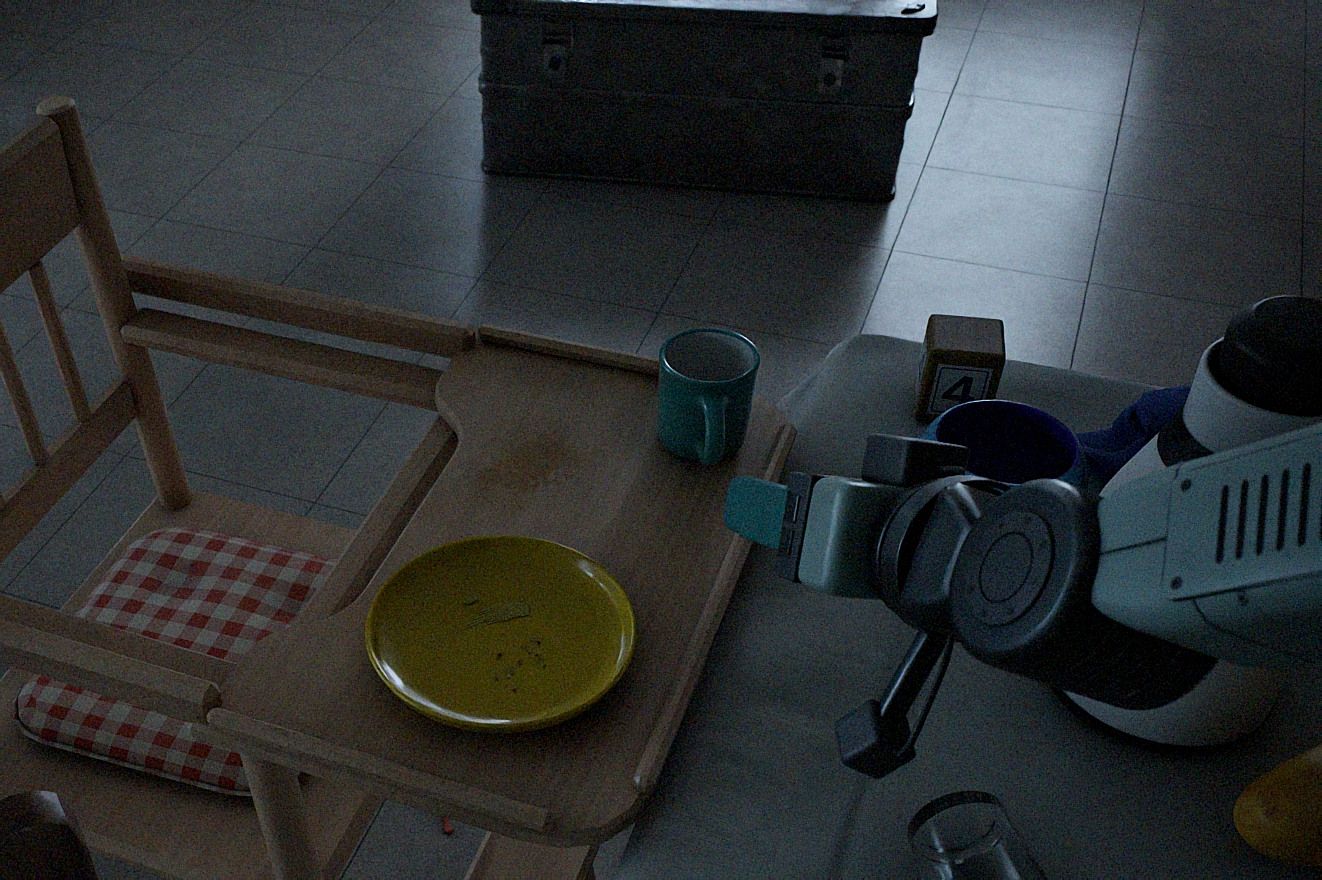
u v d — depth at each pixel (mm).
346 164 2934
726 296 2525
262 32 3420
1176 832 775
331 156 2961
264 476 2227
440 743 825
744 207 2739
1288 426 681
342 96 3157
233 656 1135
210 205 2839
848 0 2548
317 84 3205
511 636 871
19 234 1047
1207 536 454
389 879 1683
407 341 1119
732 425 970
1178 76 3043
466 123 3038
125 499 2202
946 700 850
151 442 1260
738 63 2614
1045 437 951
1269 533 432
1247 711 784
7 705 1145
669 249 2644
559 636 869
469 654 862
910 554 605
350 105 3124
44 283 1091
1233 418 694
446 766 812
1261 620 438
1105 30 3218
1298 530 423
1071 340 2384
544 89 2725
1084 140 2864
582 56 2672
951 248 2603
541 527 953
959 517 571
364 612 904
